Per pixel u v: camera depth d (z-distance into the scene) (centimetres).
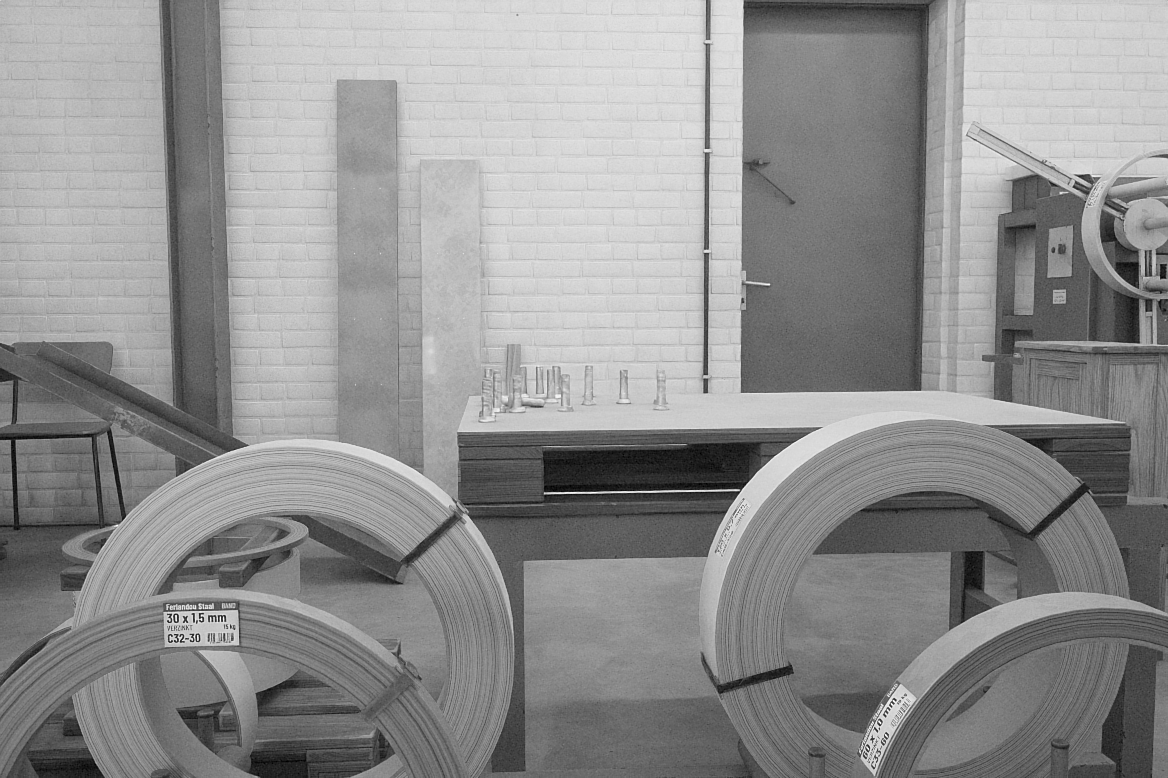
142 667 141.8
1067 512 150.9
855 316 528.7
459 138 469.3
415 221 470.6
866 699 253.0
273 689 220.5
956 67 490.5
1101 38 485.4
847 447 147.8
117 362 466.6
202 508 139.5
